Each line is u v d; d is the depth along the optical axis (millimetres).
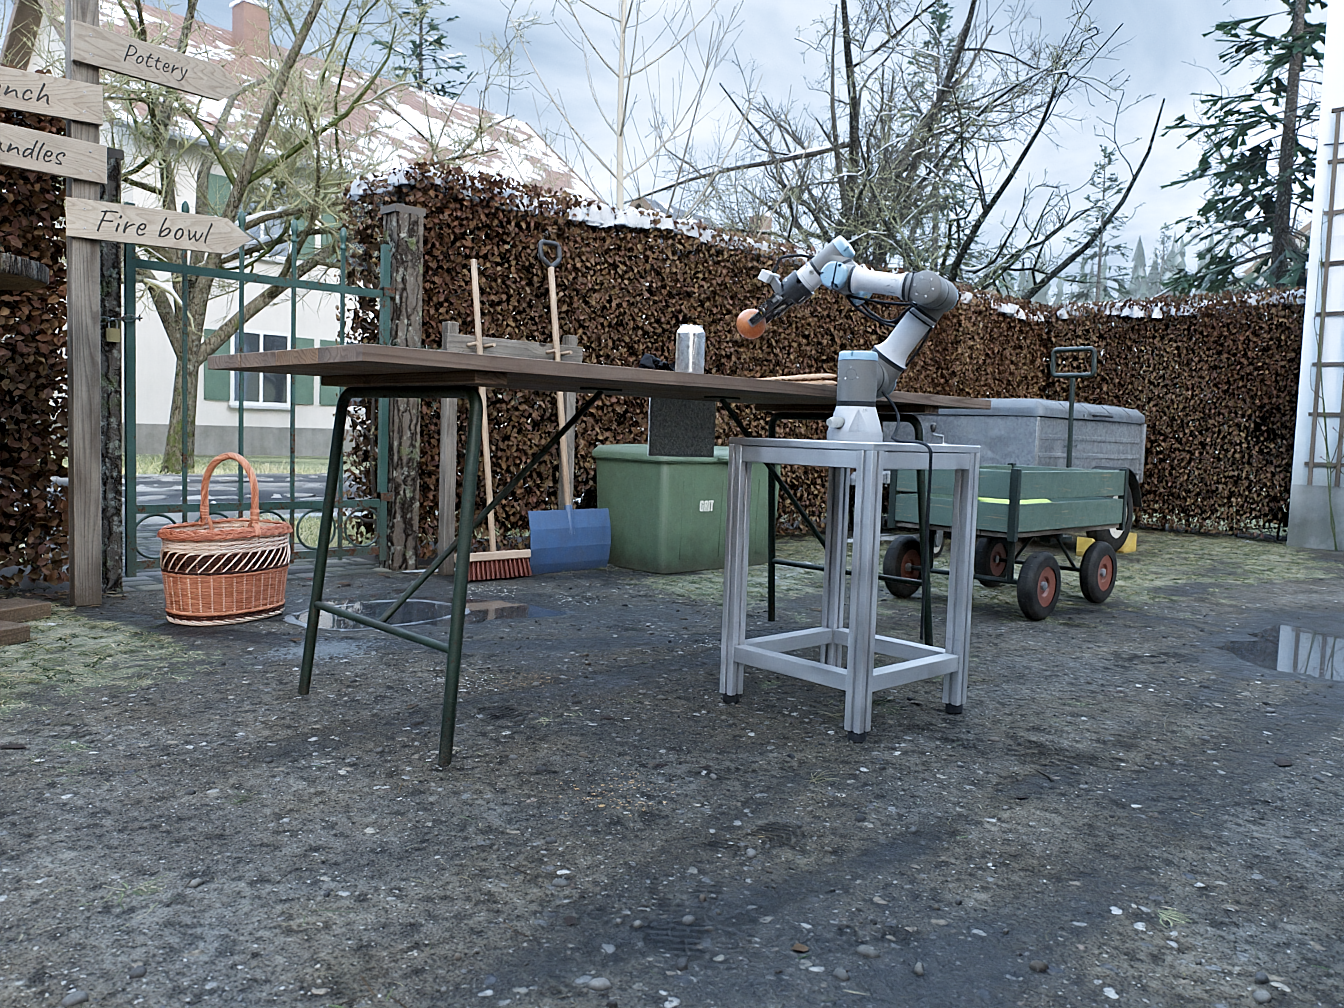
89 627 2983
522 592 3897
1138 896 1446
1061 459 5738
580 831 1612
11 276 2749
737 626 2381
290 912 1314
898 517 3916
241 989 1134
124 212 3273
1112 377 7825
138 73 3306
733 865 1505
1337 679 2879
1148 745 2181
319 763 1886
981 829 1677
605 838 1588
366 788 1767
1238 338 7156
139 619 3138
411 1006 1112
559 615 3449
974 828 1680
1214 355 7268
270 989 1136
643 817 1679
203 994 1121
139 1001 1103
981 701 2502
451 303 4716
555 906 1357
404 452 4308
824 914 1360
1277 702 2592
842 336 6836
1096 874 1516
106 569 3553
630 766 1931
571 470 4669
